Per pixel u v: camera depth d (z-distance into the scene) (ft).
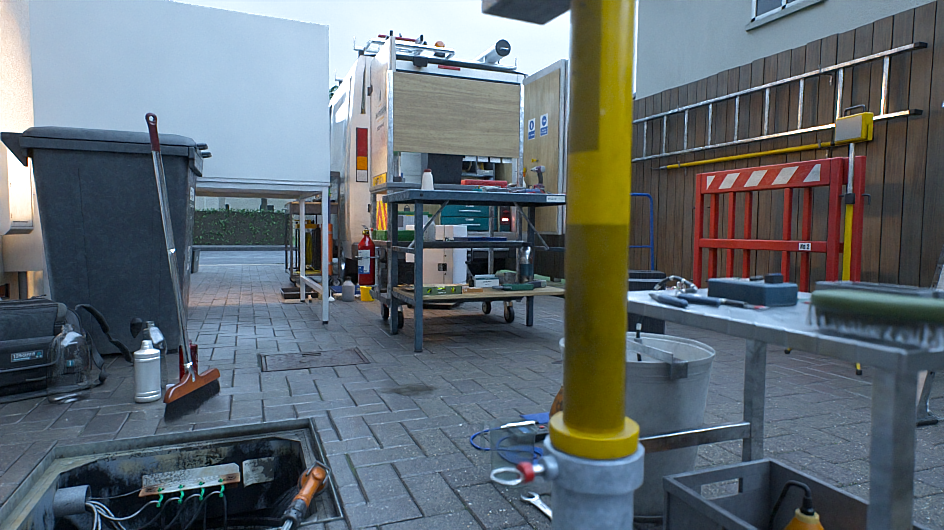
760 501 3.654
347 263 20.392
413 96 11.199
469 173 21.238
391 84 11.015
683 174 15.343
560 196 9.975
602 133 2.049
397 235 10.727
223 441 5.687
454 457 5.048
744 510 3.608
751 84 13.281
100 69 10.088
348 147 18.276
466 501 4.242
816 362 8.886
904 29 10.269
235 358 8.796
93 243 8.464
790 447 5.391
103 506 5.084
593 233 2.075
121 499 5.371
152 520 5.200
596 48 2.040
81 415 6.141
